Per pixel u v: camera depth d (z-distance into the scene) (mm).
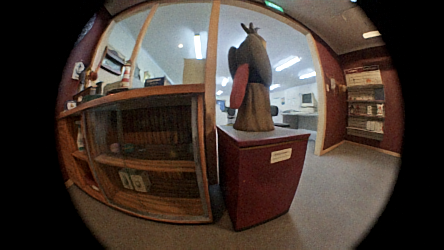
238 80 562
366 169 518
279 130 568
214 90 873
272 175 425
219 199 755
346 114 1721
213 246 320
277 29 1571
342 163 940
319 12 639
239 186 386
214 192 846
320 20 817
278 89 7580
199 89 349
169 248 239
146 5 470
